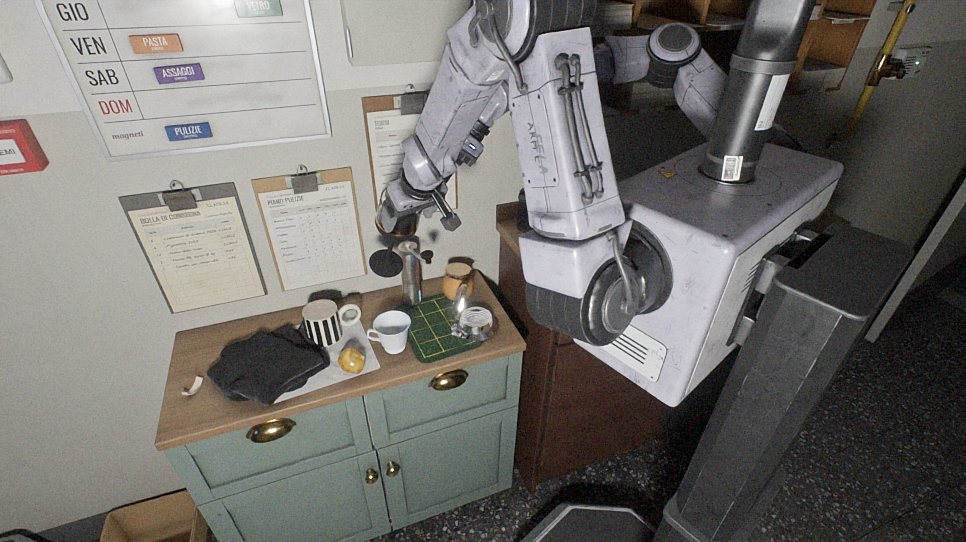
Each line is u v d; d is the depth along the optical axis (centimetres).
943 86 185.7
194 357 115.7
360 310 123.7
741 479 64.3
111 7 84.2
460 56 51.3
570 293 47.2
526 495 165.8
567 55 42.2
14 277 102.8
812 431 189.3
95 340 116.8
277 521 125.4
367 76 107.1
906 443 185.5
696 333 53.1
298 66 99.8
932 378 213.4
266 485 115.3
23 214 97.2
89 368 120.1
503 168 132.9
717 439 64.9
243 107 100.2
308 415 107.9
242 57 95.4
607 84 114.1
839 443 185.0
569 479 171.0
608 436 159.0
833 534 156.6
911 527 158.9
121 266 109.7
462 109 58.6
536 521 158.5
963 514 162.8
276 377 103.7
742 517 69.0
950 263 235.8
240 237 115.0
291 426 106.3
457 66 52.7
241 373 107.3
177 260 112.4
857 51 158.6
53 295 107.7
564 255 45.6
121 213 103.7
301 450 114.3
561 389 134.1
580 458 160.1
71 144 93.9
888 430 190.3
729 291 51.6
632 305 48.3
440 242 138.6
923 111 189.7
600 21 98.2
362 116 111.4
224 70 95.4
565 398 137.2
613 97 112.9
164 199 103.1
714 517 70.7
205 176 105.9
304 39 97.6
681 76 85.2
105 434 132.1
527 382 145.9
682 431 188.4
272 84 99.9
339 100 107.6
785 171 61.7
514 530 156.0
